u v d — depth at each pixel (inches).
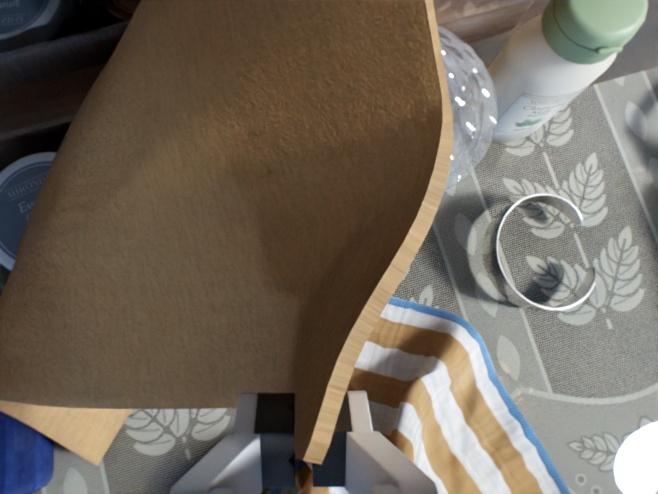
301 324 6.32
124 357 7.27
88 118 7.34
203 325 6.94
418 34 4.35
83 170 7.39
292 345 6.53
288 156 5.57
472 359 11.32
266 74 5.23
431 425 11.18
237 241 6.41
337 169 5.38
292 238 6.07
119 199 6.93
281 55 5.05
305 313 6.26
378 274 4.71
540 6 13.51
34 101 11.37
